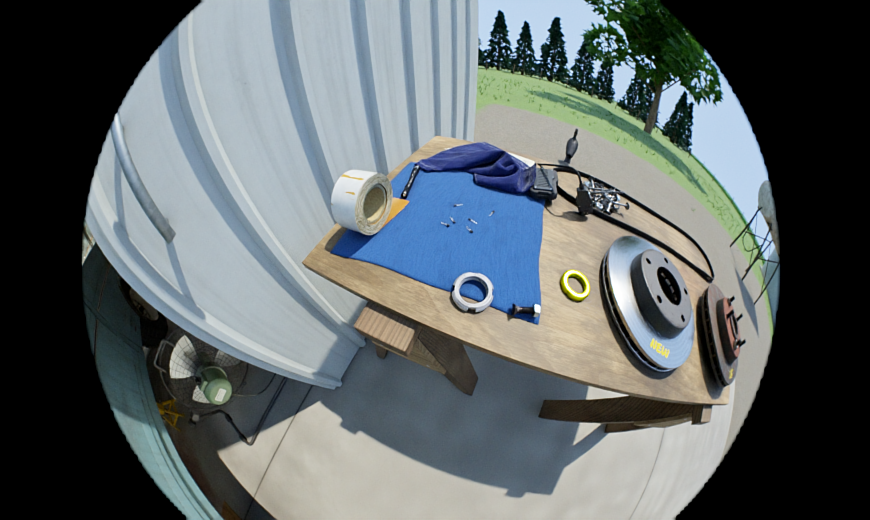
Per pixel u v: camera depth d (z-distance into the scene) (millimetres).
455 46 677
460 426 751
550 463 586
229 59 111
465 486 575
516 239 365
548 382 828
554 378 835
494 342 263
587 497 397
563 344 252
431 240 369
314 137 377
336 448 675
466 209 415
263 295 402
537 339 260
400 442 713
